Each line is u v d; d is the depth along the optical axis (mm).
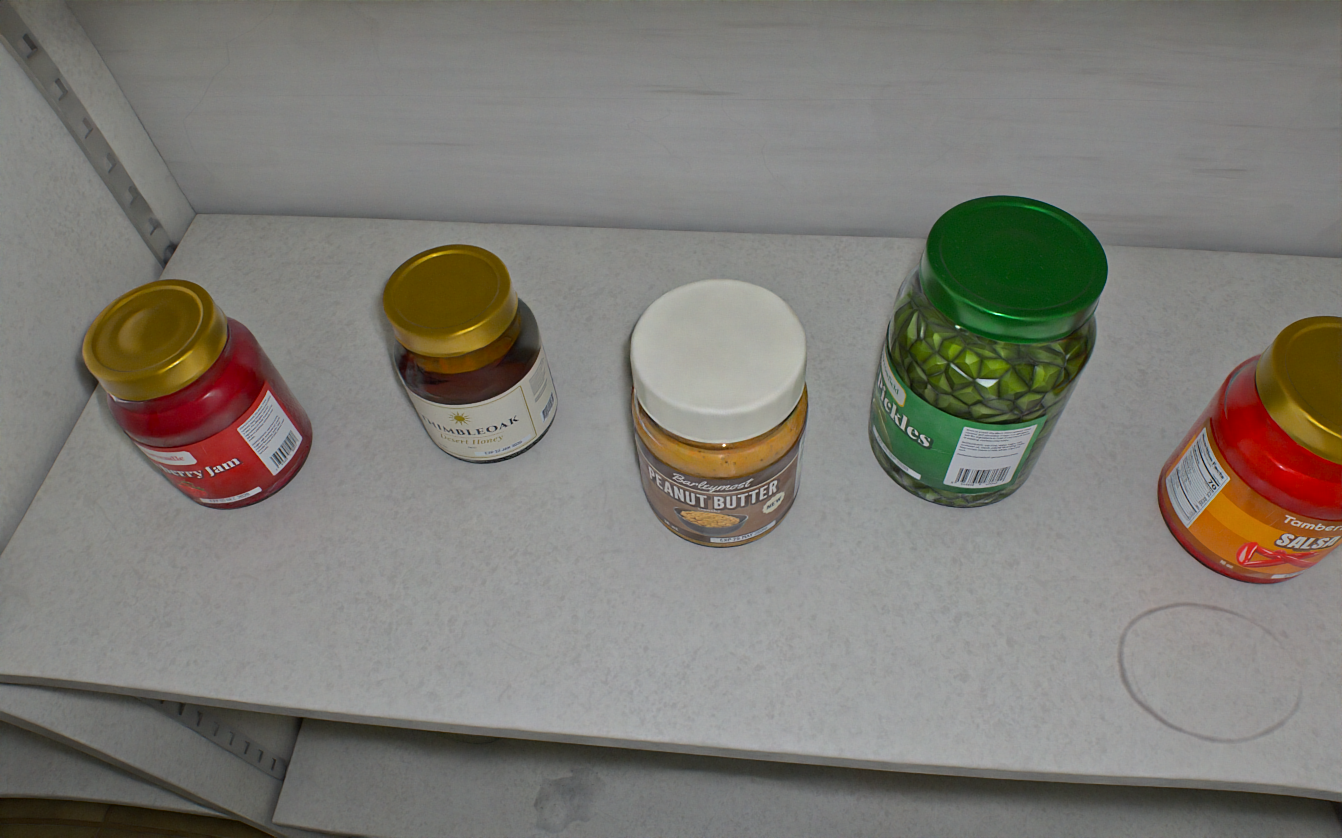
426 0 453
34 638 410
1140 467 441
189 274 551
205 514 447
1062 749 363
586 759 732
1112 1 417
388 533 437
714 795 712
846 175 518
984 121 480
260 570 428
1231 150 477
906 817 695
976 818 692
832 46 453
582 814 707
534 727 379
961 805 698
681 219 559
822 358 490
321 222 573
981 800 700
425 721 383
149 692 399
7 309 442
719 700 382
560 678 390
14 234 444
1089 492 434
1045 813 691
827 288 521
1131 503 429
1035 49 442
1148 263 522
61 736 497
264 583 423
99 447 475
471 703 386
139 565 431
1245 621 391
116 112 511
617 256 544
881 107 479
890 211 537
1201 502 386
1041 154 494
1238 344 484
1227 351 481
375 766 735
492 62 480
